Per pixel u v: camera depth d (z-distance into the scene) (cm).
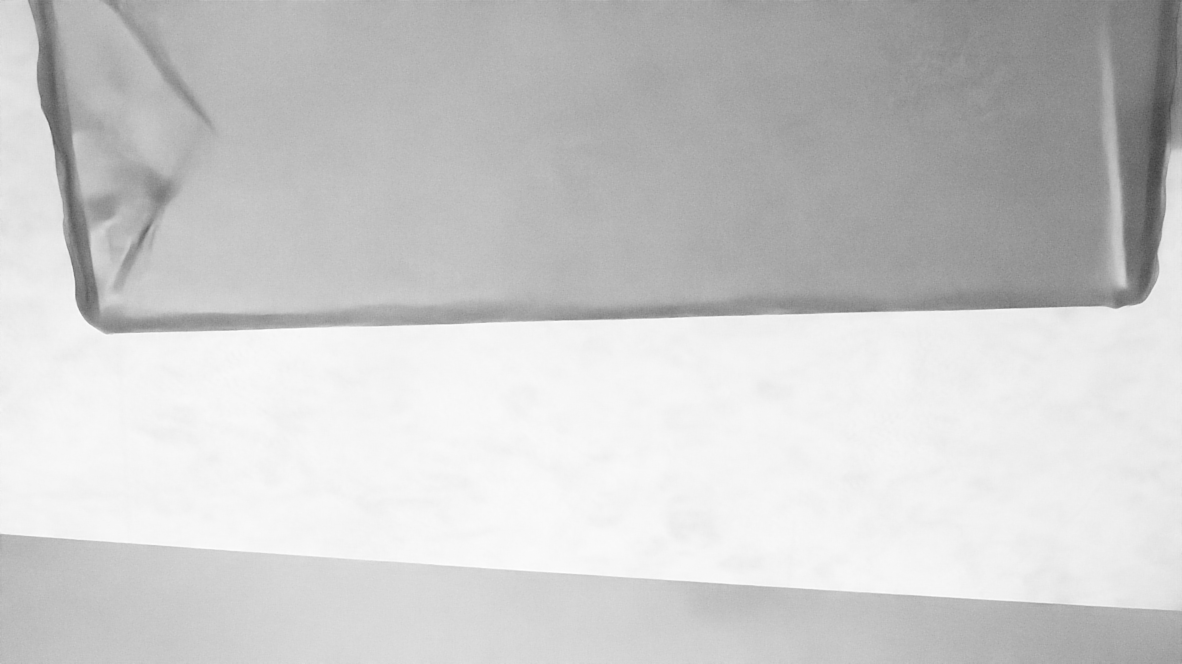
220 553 7.7
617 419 29.4
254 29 24.7
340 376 28.9
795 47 25.0
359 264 26.2
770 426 29.5
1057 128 25.5
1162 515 30.3
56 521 29.9
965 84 25.2
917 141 25.6
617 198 25.8
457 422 29.3
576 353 28.9
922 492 30.0
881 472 29.9
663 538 30.3
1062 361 29.1
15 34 26.5
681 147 25.5
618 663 7.1
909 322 28.7
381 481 29.7
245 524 30.0
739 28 24.8
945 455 29.7
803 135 25.5
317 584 7.5
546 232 26.0
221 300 26.4
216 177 25.6
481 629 7.3
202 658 7.0
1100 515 30.3
